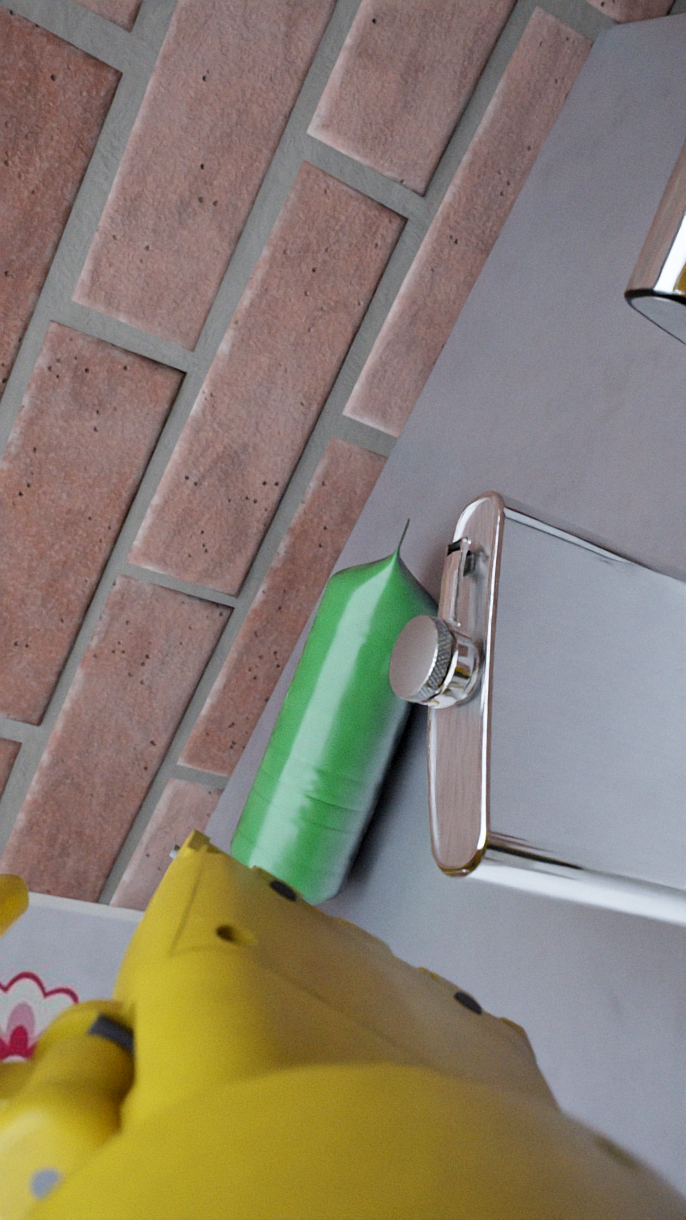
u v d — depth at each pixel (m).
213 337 0.471
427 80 0.446
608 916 0.283
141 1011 0.127
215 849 0.203
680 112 0.376
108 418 0.471
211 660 0.545
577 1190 0.066
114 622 0.516
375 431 0.514
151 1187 0.076
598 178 0.415
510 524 0.232
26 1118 0.110
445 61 0.445
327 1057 0.121
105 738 0.544
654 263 0.202
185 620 0.527
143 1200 0.075
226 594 0.528
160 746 0.555
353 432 0.511
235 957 0.133
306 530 0.525
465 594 0.235
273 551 0.527
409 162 0.459
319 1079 0.082
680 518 0.307
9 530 0.480
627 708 0.233
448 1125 0.073
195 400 0.481
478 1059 0.148
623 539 0.328
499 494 0.236
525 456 0.398
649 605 0.248
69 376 0.458
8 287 0.436
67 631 0.510
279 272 0.465
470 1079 0.084
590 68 0.451
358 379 0.499
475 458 0.433
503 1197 0.063
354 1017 0.136
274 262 0.462
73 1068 0.120
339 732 0.385
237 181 0.444
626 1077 0.260
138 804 0.568
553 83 0.464
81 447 0.473
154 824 0.577
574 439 0.371
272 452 0.500
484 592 0.228
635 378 0.349
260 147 0.441
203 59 0.420
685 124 0.371
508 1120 0.076
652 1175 0.080
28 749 0.537
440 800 0.218
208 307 0.464
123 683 0.533
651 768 0.230
